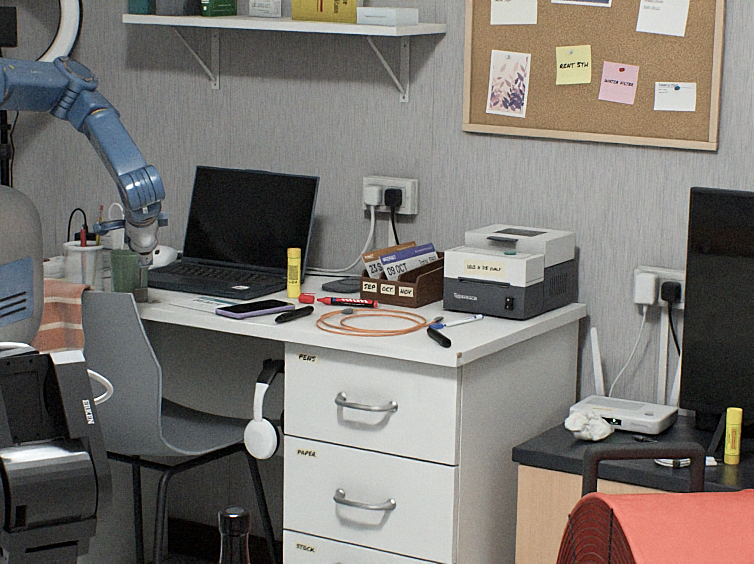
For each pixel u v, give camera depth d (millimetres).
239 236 3853
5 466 1157
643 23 3479
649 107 3509
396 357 3225
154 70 4148
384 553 3340
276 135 3997
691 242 3327
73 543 1192
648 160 3539
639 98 3517
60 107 3350
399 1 3779
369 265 3615
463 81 3728
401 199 3801
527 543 3323
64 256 3636
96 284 3695
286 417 3410
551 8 3586
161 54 4130
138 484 3974
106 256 3913
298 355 3372
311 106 3936
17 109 3240
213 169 3907
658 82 3490
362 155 3886
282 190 3815
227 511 1647
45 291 3431
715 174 3471
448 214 3797
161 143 4170
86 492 1177
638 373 3623
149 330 4133
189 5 3880
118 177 3192
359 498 3350
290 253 3607
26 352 1241
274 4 3860
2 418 1168
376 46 3825
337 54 3880
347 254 3947
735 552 2227
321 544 3413
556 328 3536
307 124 3949
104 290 3671
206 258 3887
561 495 3270
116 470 4088
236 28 4008
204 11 3859
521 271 3421
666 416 3417
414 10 3624
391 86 3821
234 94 4039
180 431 3738
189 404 4106
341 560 3394
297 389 3386
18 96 3212
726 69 3426
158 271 3804
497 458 3375
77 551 1192
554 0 3569
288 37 3939
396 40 3797
